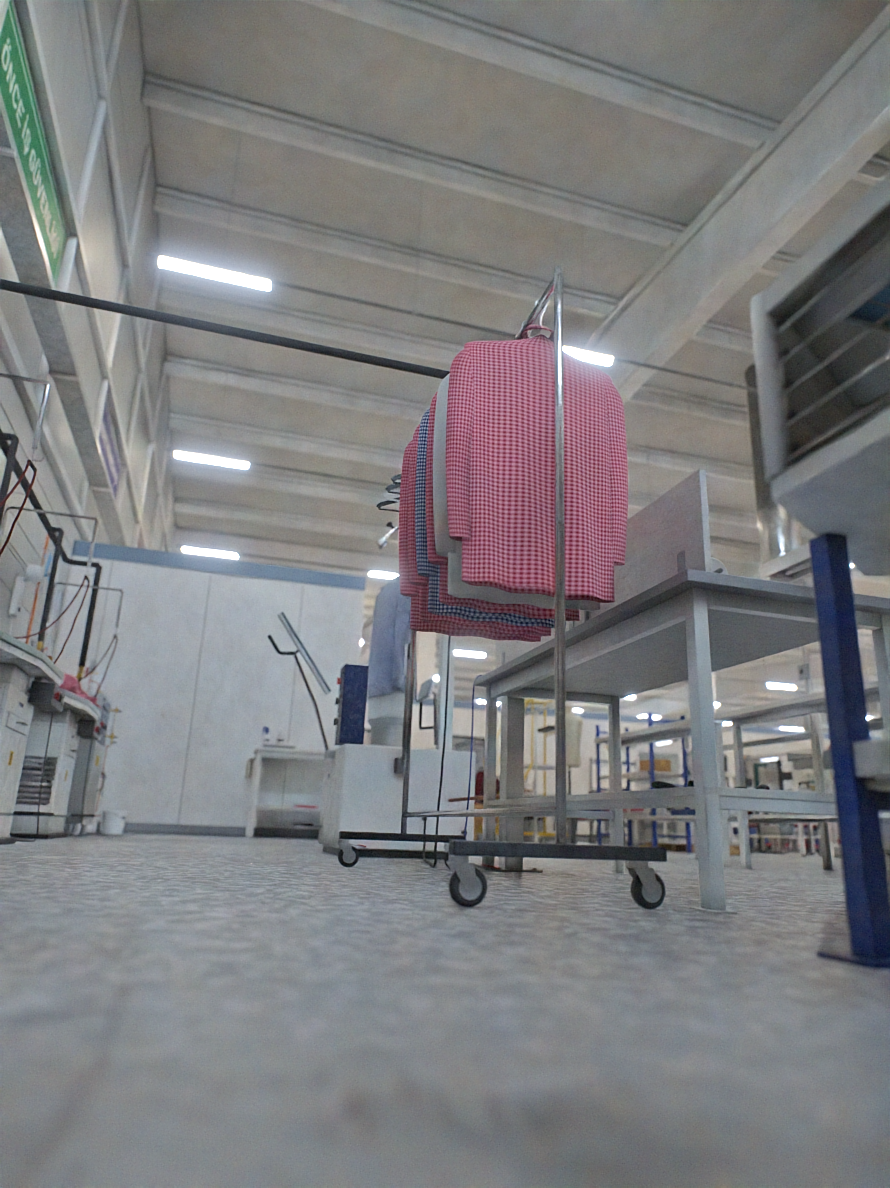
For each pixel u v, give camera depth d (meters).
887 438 0.921
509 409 2.040
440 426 2.122
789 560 4.706
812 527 1.189
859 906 1.059
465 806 4.083
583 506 2.033
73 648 7.777
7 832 3.825
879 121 7.161
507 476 1.989
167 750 7.780
